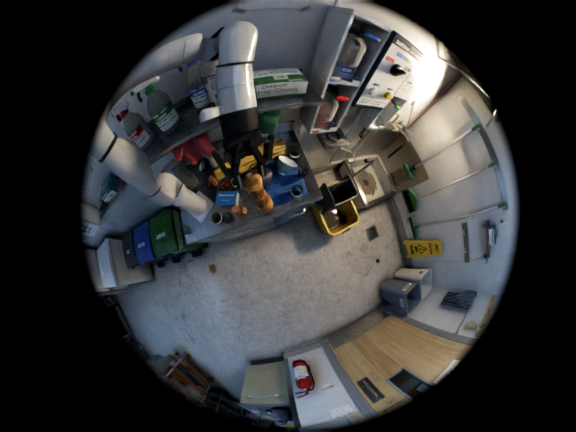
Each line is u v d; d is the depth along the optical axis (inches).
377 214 70.15
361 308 58.94
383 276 63.96
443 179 34.67
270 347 48.42
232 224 25.63
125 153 4.00
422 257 53.44
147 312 34.90
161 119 8.32
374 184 70.82
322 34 7.98
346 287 60.41
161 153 10.90
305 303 56.49
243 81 6.08
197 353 37.40
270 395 18.36
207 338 43.23
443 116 22.92
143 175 7.43
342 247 63.99
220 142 25.52
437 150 32.95
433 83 14.62
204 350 39.79
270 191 27.90
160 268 46.97
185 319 43.39
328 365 32.34
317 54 11.93
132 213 24.93
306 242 62.20
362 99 18.91
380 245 67.03
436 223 41.18
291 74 12.47
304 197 28.67
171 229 31.82
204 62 5.10
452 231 34.14
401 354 21.33
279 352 48.18
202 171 26.61
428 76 12.77
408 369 12.27
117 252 20.72
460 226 29.66
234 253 56.73
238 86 6.13
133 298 32.91
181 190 16.61
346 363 30.18
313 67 14.71
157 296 41.89
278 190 28.17
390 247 67.74
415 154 44.52
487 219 15.30
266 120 16.34
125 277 21.00
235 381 35.08
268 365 40.15
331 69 12.24
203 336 43.02
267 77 11.80
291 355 44.01
